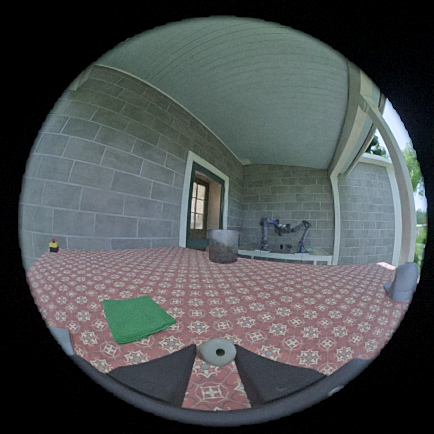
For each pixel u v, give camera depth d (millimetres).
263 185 2891
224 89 968
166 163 1252
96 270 336
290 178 2564
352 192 1765
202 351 57
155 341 141
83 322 80
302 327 181
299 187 2455
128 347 98
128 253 728
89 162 545
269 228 2760
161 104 1010
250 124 1595
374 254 1324
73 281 179
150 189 1118
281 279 498
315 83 470
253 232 2945
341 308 190
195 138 1615
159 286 380
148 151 1037
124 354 77
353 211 1758
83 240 557
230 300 342
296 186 2491
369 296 161
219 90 992
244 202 3112
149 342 133
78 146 400
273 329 198
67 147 299
